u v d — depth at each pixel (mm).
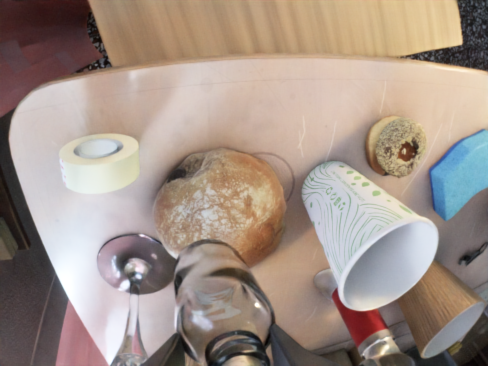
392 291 209
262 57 219
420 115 261
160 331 338
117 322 321
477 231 374
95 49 794
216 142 242
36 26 463
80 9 676
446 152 289
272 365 420
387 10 248
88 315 310
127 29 225
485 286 483
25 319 547
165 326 335
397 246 225
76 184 182
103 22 218
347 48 262
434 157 288
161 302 314
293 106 239
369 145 257
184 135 235
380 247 239
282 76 226
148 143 233
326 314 376
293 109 240
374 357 225
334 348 431
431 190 307
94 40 819
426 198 313
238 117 236
